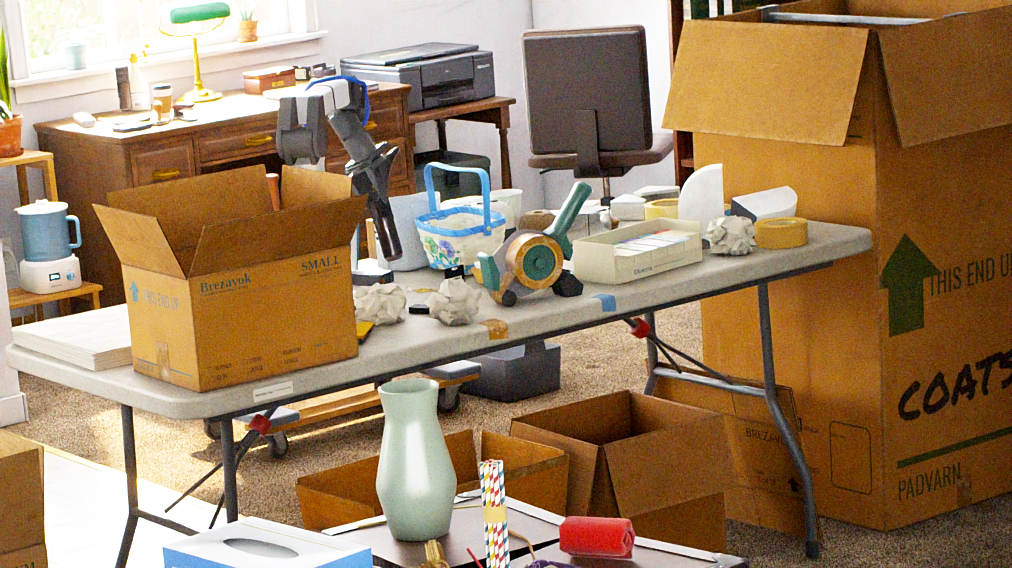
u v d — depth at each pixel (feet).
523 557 10.894
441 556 10.749
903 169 19.058
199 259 15.416
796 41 19.185
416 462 11.118
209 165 29.369
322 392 16.372
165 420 24.976
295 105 17.189
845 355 19.585
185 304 15.616
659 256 17.910
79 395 26.284
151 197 16.356
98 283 27.789
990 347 19.949
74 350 16.732
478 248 18.331
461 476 19.271
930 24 18.900
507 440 19.045
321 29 30.117
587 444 18.523
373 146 17.936
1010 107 19.271
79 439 24.587
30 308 28.585
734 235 18.168
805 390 20.035
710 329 20.807
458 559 10.956
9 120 27.245
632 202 19.841
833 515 20.092
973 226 19.593
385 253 18.010
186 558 10.512
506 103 29.797
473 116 30.350
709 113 19.848
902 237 19.185
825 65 18.915
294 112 17.174
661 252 17.917
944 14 20.288
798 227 18.335
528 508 11.562
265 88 28.837
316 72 29.229
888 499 19.614
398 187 28.733
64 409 25.764
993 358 19.991
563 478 18.482
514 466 19.011
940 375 19.687
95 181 27.320
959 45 19.039
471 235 18.250
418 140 31.198
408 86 28.482
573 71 28.304
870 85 18.756
